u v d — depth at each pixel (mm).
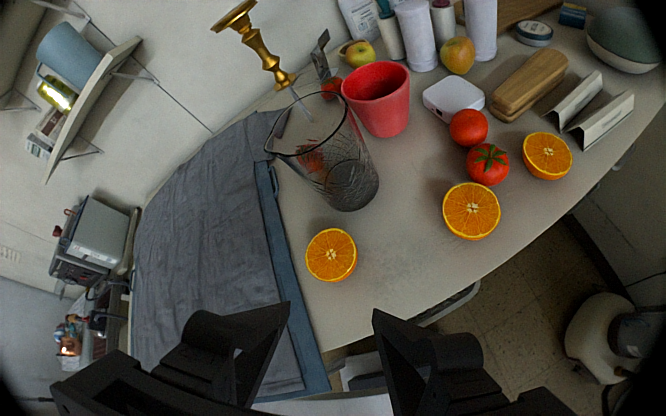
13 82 265
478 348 57
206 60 526
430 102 333
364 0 452
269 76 630
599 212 497
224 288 352
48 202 578
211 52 515
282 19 511
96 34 338
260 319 91
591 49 210
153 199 686
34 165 457
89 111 460
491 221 206
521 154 242
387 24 377
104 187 670
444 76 370
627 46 134
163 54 464
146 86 504
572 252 656
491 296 785
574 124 211
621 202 385
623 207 380
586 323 421
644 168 272
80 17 281
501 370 610
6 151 360
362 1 452
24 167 435
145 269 514
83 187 624
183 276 419
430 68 390
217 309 338
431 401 51
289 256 332
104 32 346
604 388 295
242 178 474
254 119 576
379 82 353
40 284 895
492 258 212
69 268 521
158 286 449
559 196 194
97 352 502
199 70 539
